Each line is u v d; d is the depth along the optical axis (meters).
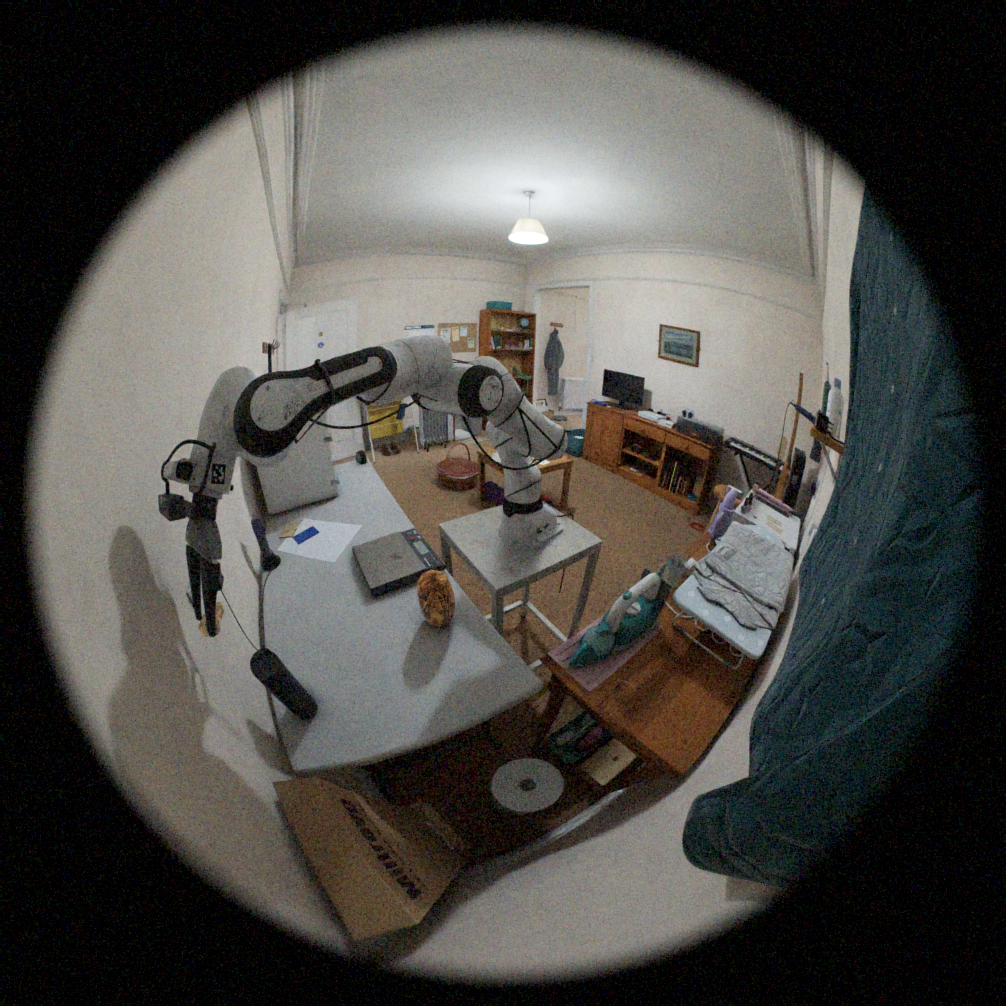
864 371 0.111
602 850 0.210
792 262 0.842
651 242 2.041
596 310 3.251
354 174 0.747
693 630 0.646
